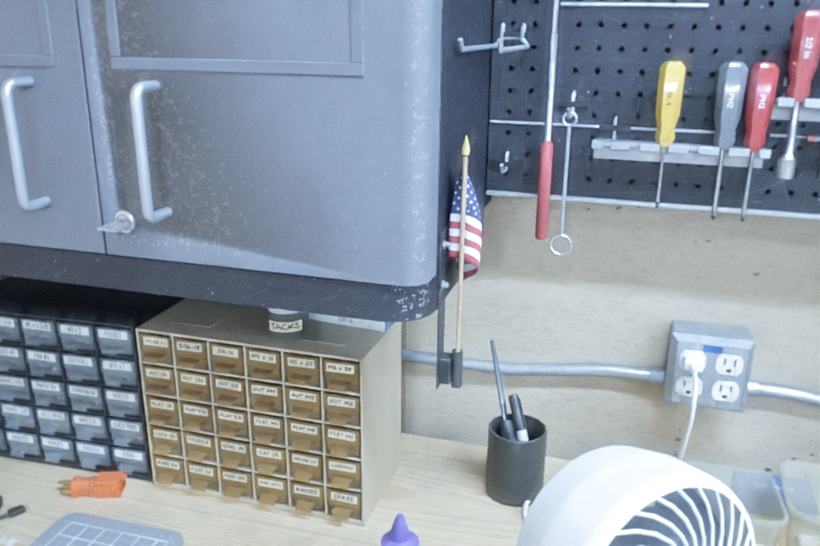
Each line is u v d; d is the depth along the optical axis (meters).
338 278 0.770
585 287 1.084
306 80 0.715
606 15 0.893
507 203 1.079
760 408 1.065
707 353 0.998
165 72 0.755
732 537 0.701
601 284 1.076
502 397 1.066
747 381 1.000
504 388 1.170
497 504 1.032
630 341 1.090
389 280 0.755
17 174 0.797
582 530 0.614
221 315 1.031
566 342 1.118
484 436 1.206
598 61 0.911
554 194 0.976
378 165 0.721
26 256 0.883
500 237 1.097
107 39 0.762
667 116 0.868
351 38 0.689
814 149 0.873
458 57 0.788
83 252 0.858
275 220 0.770
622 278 1.065
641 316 1.074
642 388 1.106
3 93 0.770
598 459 0.676
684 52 0.881
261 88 0.731
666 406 1.104
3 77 0.811
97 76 0.778
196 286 0.828
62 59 0.784
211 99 0.749
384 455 1.036
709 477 0.647
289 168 0.748
